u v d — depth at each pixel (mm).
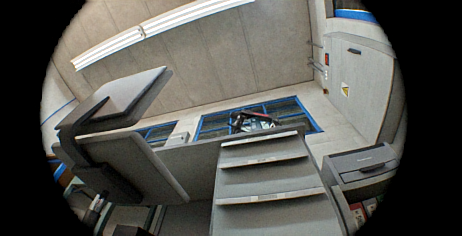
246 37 2178
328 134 1487
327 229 383
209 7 1895
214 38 2216
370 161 734
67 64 2521
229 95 2744
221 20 2070
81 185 1160
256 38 2182
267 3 1908
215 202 535
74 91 2869
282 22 2031
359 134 1358
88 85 2773
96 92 721
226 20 2066
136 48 2344
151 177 518
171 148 882
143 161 470
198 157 915
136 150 445
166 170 537
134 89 583
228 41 2230
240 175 636
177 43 2281
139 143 440
